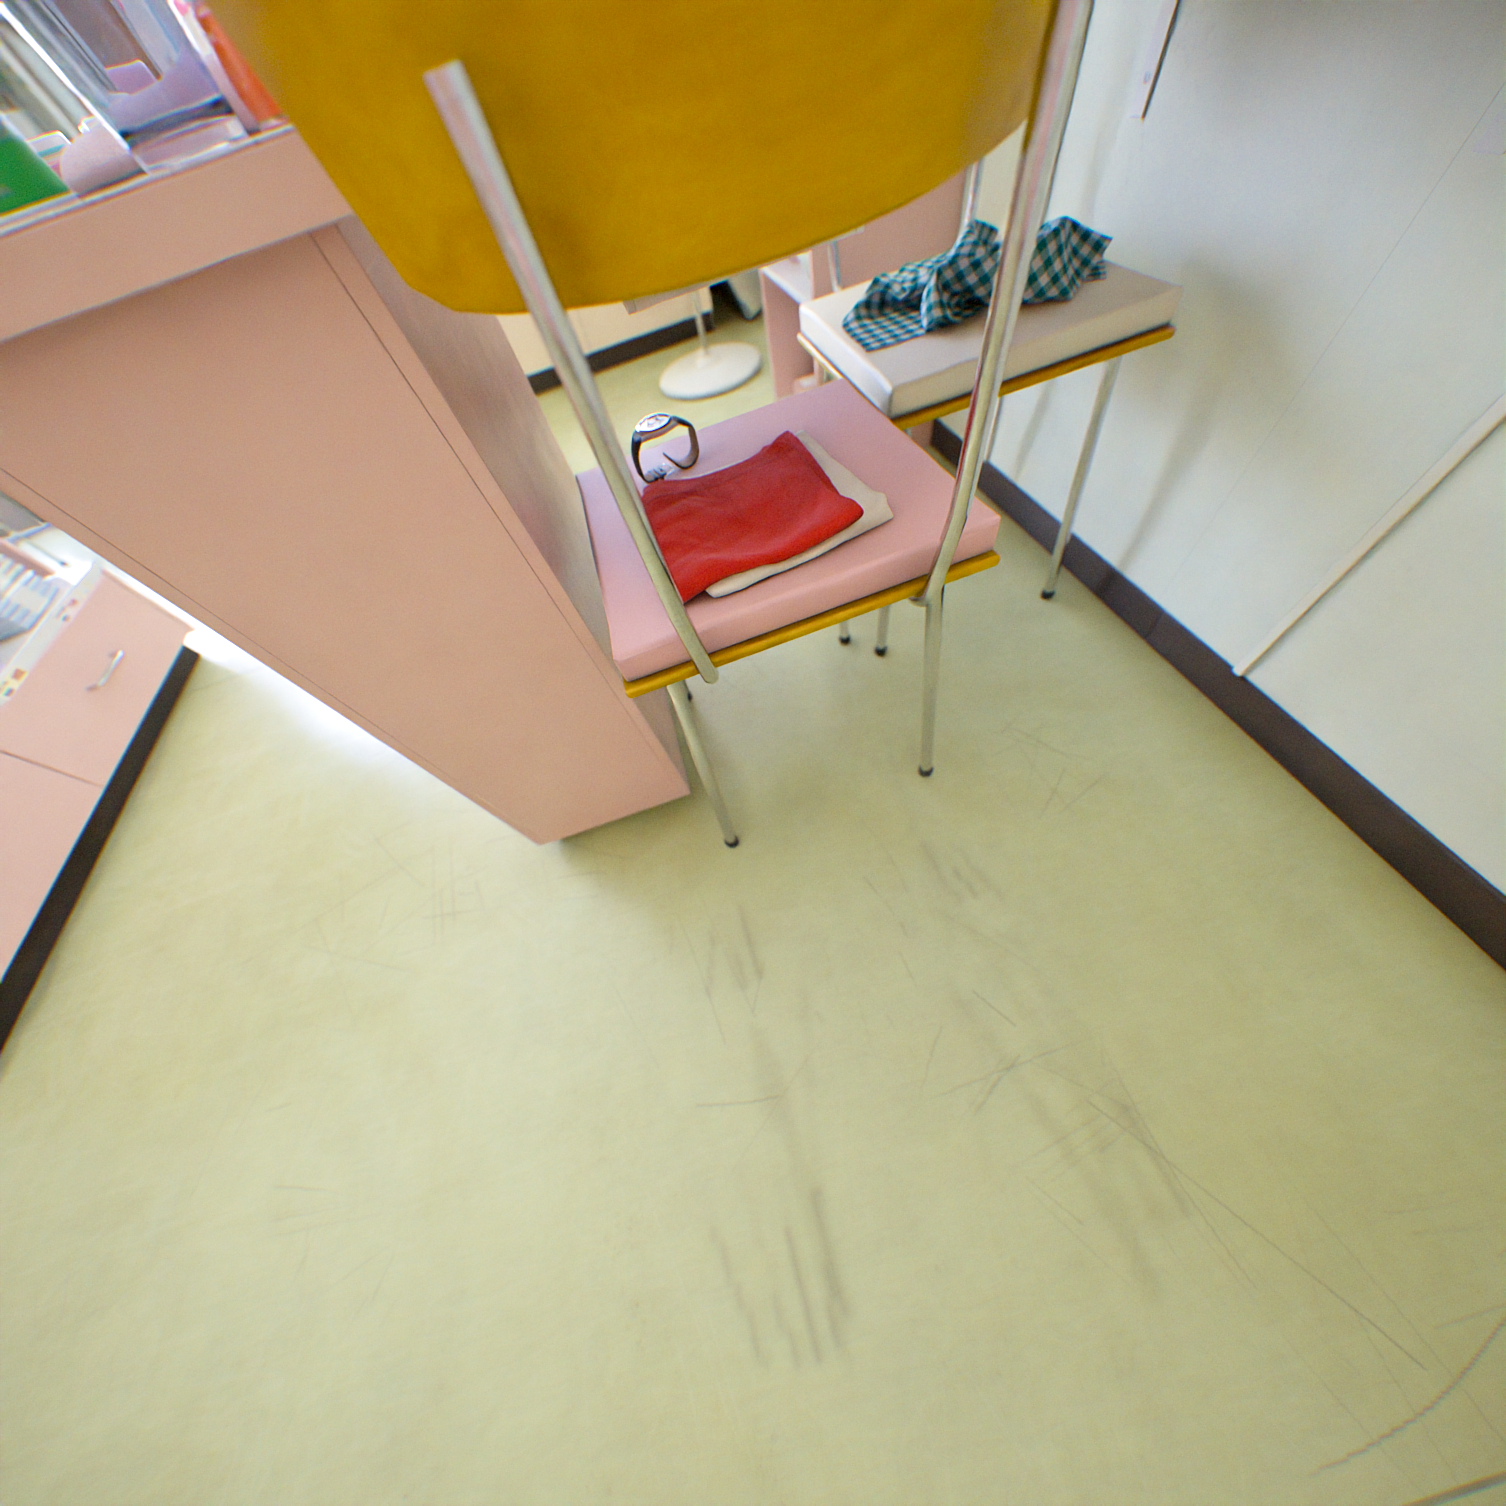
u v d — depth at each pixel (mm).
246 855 1004
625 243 217
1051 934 660
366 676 490
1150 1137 540
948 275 612
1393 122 440
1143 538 811
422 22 168
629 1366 524
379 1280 602
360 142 203
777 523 460
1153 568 812
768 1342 514
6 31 3460
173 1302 630
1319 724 657
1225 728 761
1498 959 558
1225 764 733
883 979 670
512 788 698
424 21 168
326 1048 765
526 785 701
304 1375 569
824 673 967
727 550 449
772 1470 470
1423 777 573
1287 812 683
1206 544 718
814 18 175
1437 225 437
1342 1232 480
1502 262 412
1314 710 657
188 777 1167
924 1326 500
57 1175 741
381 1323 581
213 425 315
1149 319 591
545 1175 626
